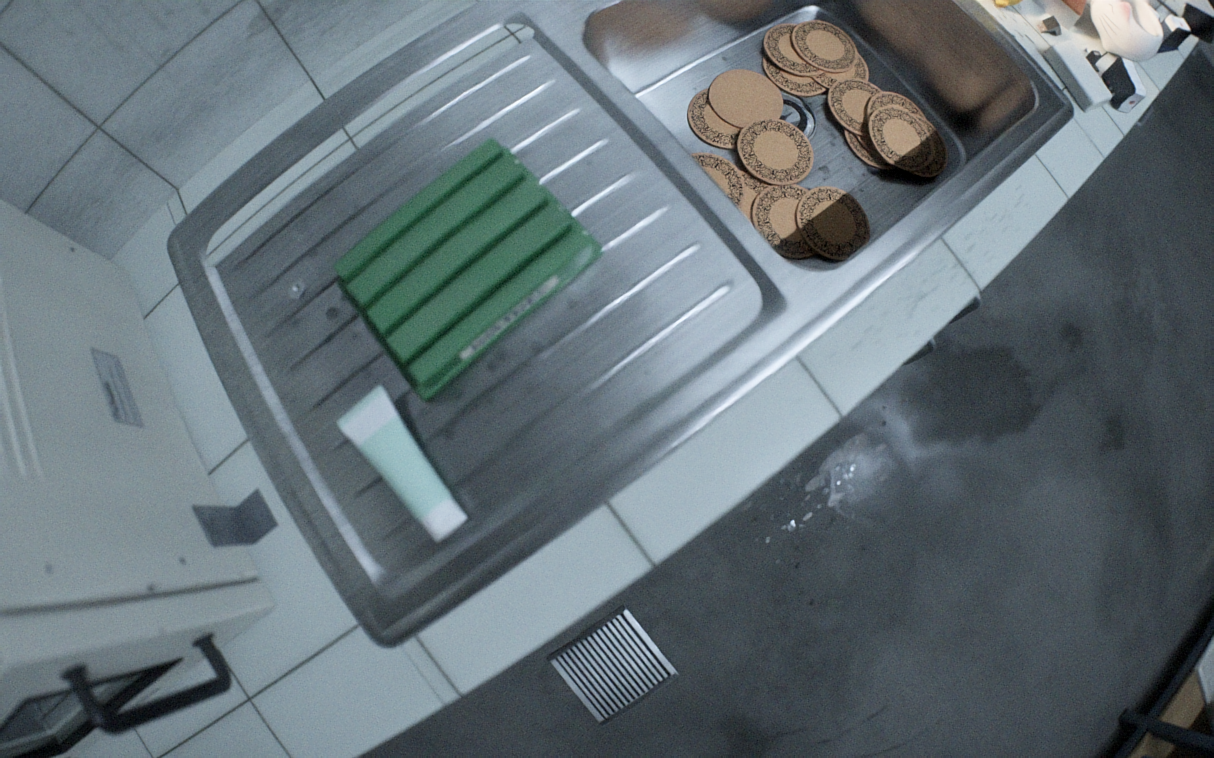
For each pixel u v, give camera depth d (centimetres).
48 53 32.3
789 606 129.9
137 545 35.8
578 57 59.7
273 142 59.5
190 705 34.5
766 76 80.0
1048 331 137.8
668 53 75.6
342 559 52.1
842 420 136.3
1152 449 130.8
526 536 52.0
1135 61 56.9
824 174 77.1
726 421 53.3
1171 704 101.7
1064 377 135.6
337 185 58.8
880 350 53.8
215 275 57.7
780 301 54.6
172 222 59.2
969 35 63.0
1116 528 127.9
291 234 58.2
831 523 132.5
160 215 59.3
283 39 53.6
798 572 131.1
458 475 53.7
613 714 126.9
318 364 55.8
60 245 43.4
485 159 54.1
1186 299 137.6
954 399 136.0
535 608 51.2
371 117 59.7
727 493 52.3
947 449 134.1
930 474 133.4
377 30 61.7
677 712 126.8
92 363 41.7
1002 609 126.8
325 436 54.6
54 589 25.0
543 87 59.7
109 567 31.4
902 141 75.2
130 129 47.7
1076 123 57.7
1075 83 56.6
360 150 59.5
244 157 59.8
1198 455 129.2
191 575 40.2
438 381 53.3
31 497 27.0
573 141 58.6
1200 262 139.5
